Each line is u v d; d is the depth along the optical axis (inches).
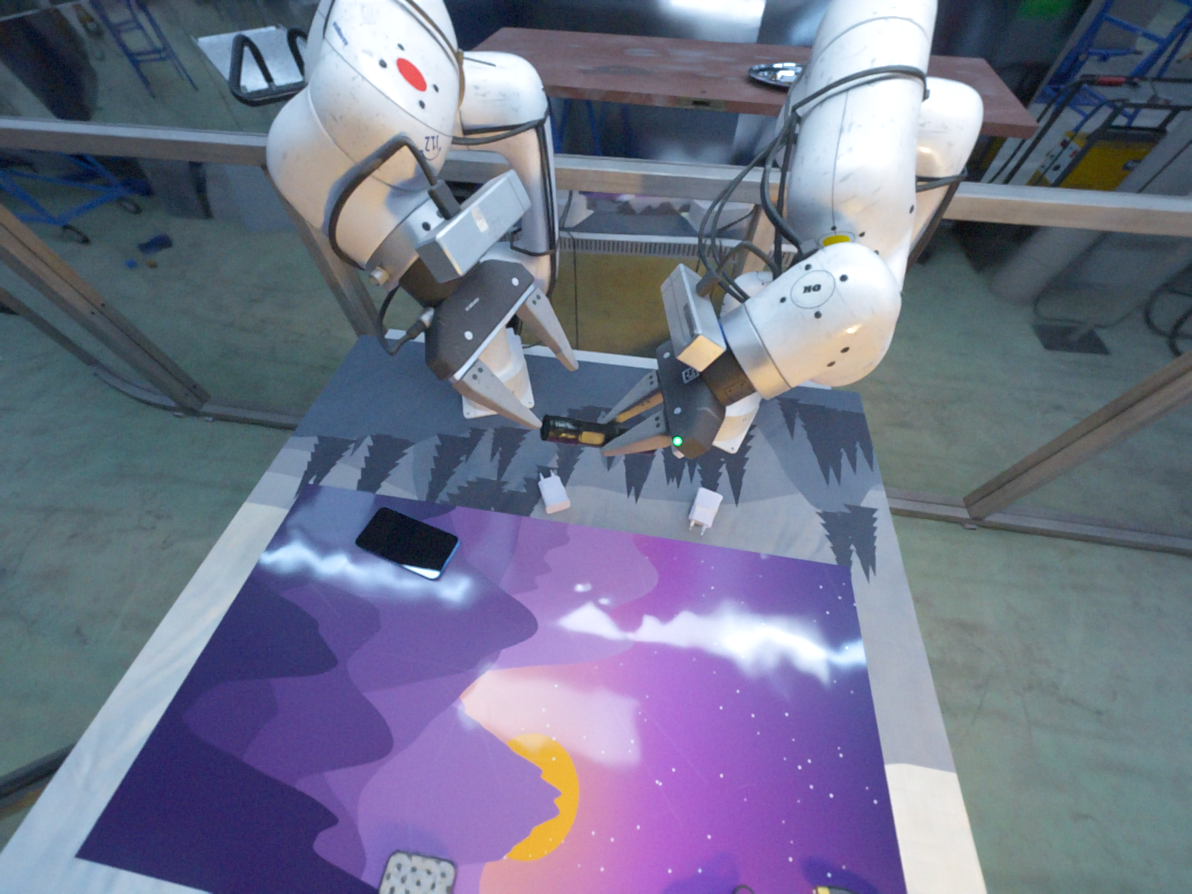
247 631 22.66
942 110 14.39
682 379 14.10
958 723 46.32
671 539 25.46
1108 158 85.73
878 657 21.83
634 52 71.86
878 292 10.58
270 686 21.21
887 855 17.63
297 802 18.68
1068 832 41.28
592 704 20.71
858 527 25.87
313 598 23.62
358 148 9.39
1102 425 43.00
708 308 12.07
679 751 19.64
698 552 25.00
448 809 18.52
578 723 20.27
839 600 23.42
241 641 22.39
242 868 17.50
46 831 18.20
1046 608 53.03
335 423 30.57
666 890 17.08
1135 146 84.94
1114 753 44.76
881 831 18.05
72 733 46.19
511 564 24.65
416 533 25.38
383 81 8.88
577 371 33.36
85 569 56.42
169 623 22.94
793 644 22.18
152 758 19.59
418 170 10.13
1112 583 54.73
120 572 56.17
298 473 28.22
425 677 21.40
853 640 22.27
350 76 8.75
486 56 16.45
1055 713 46.79
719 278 11.83
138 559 57.15
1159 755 44.65
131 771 19.32
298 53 54.91
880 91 11.19
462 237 9.96
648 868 17.45
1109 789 43.10
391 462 28.67
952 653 50.22
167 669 21.68
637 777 19.11
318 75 8.99
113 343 57.44
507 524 26.06
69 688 48.61
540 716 20.44
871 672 21.45
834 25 12.21
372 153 9.46
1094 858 40.24
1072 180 89.54
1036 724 46.23
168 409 70.78
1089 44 125.77
